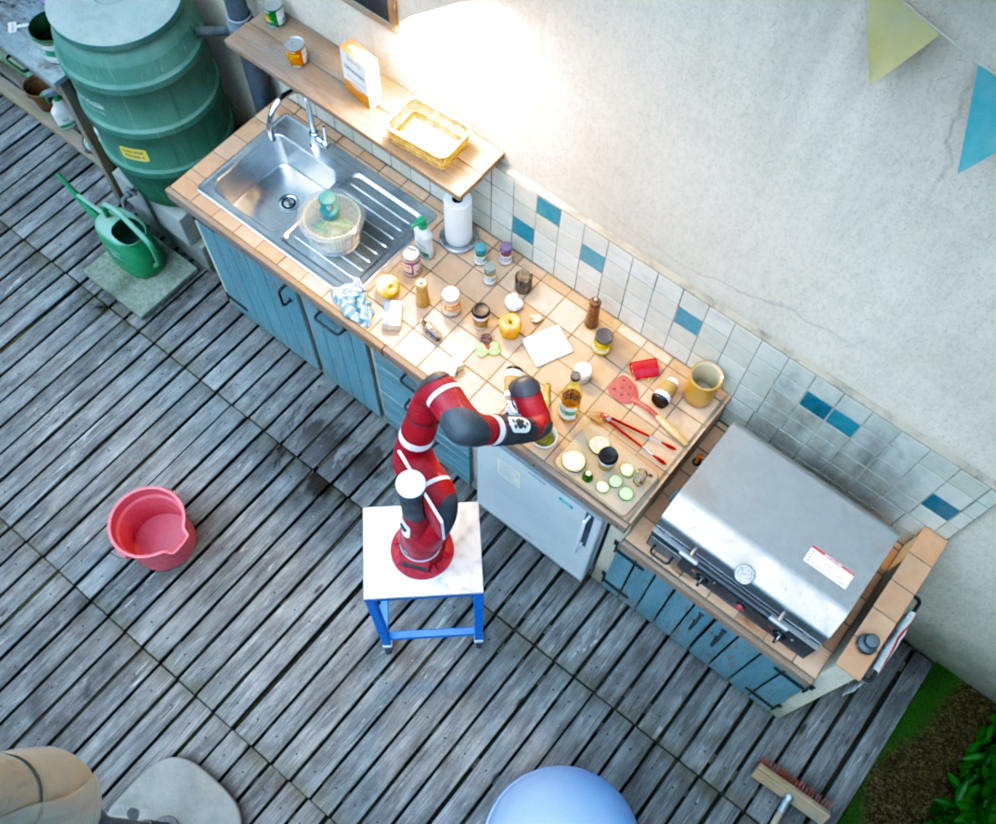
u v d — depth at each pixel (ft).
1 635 12.797
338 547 13.403
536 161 10.464
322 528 13.509
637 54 8.320
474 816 11.983
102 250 15.375
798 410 10.532
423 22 9.953
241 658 12.737
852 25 6.772
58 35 11.527
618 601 13.161
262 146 12.659
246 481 13.780
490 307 11.632
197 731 12.379
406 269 11.643
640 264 10.443
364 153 12.575
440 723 12.551
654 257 10.351
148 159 13.028
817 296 9.108
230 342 14.723
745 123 8.096
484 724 12.448
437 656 12.797
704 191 9.055
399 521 10.772
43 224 15.578
